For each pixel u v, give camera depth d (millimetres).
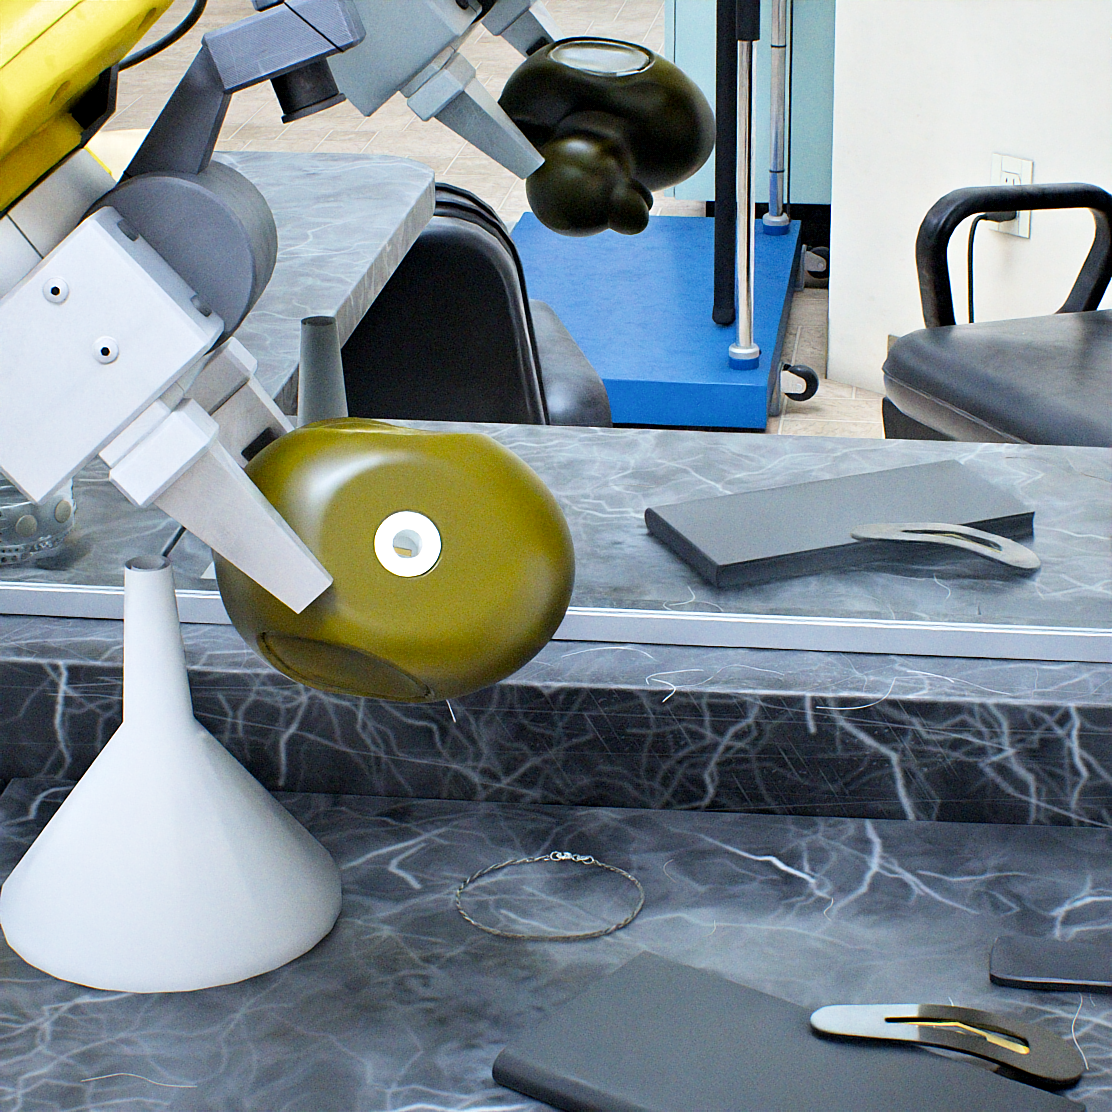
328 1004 814
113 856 830
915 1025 773
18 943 840
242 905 832
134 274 621
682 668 932
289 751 944
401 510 667
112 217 638
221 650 950
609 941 848
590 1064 762
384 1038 796
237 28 653
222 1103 763
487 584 667
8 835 918
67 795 946
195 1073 778
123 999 817
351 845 910
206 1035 798
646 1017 785
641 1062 762
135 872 827
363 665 678
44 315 623
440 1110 760
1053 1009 806
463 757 936
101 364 625
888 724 913
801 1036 774
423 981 826
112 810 835
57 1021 805
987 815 920
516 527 671
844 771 921
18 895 850
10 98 593
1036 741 909
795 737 919
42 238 654
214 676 937
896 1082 750
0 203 649
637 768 930
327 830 920
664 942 847
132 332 624
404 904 872
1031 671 926
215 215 649
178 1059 785
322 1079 775
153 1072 779
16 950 843
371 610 661
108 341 623
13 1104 762
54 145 659
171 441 630
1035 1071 762
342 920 862
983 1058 763
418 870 893
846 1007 784
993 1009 806
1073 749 908
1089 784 912
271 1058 786
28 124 605
